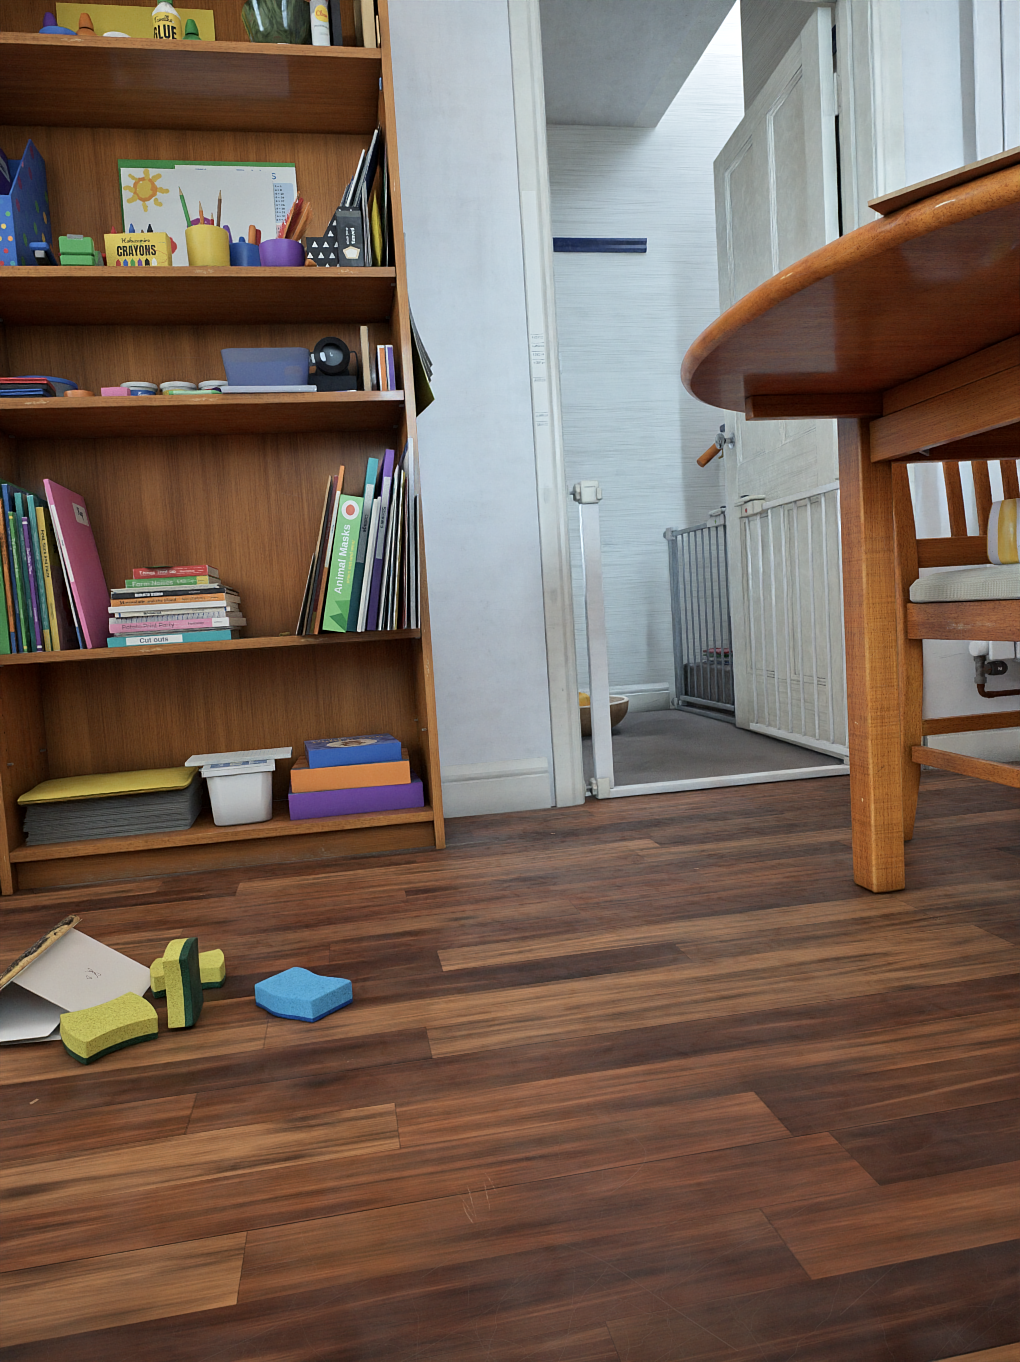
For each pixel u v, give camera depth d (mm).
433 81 1985
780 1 2756
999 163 665
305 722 2001
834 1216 663
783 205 2576
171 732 1953
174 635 1689
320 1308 605
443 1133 802
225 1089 903
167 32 1680
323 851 1783
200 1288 631
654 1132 783
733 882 1463
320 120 1882
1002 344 1048
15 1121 868
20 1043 1037
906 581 1559
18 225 1643
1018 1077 834
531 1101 845
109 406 1644
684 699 3823
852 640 1371
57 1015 1075
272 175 1918
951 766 1474
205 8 1881
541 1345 563
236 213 1901
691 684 3866
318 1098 875
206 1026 1051
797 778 2245
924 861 1511
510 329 2045
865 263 777
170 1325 599
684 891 1433
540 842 1795
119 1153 802
